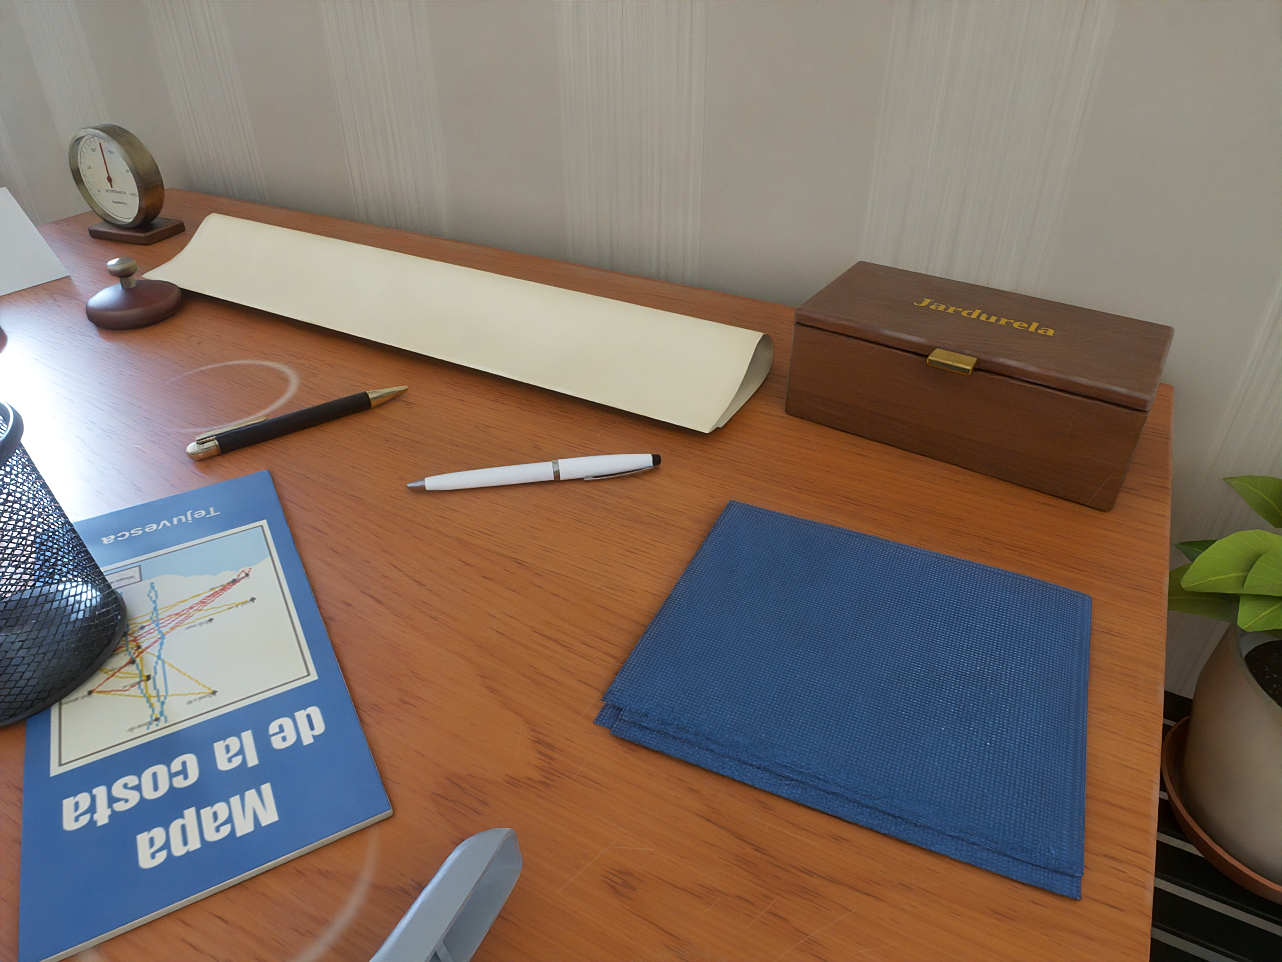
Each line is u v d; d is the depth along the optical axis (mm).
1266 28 447
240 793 288
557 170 719
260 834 275
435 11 698
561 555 403
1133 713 321
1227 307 525
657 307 655
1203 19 459
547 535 416
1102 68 495
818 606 364
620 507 435
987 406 439
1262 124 470
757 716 314
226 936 250
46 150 1086
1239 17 451
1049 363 418
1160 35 473
